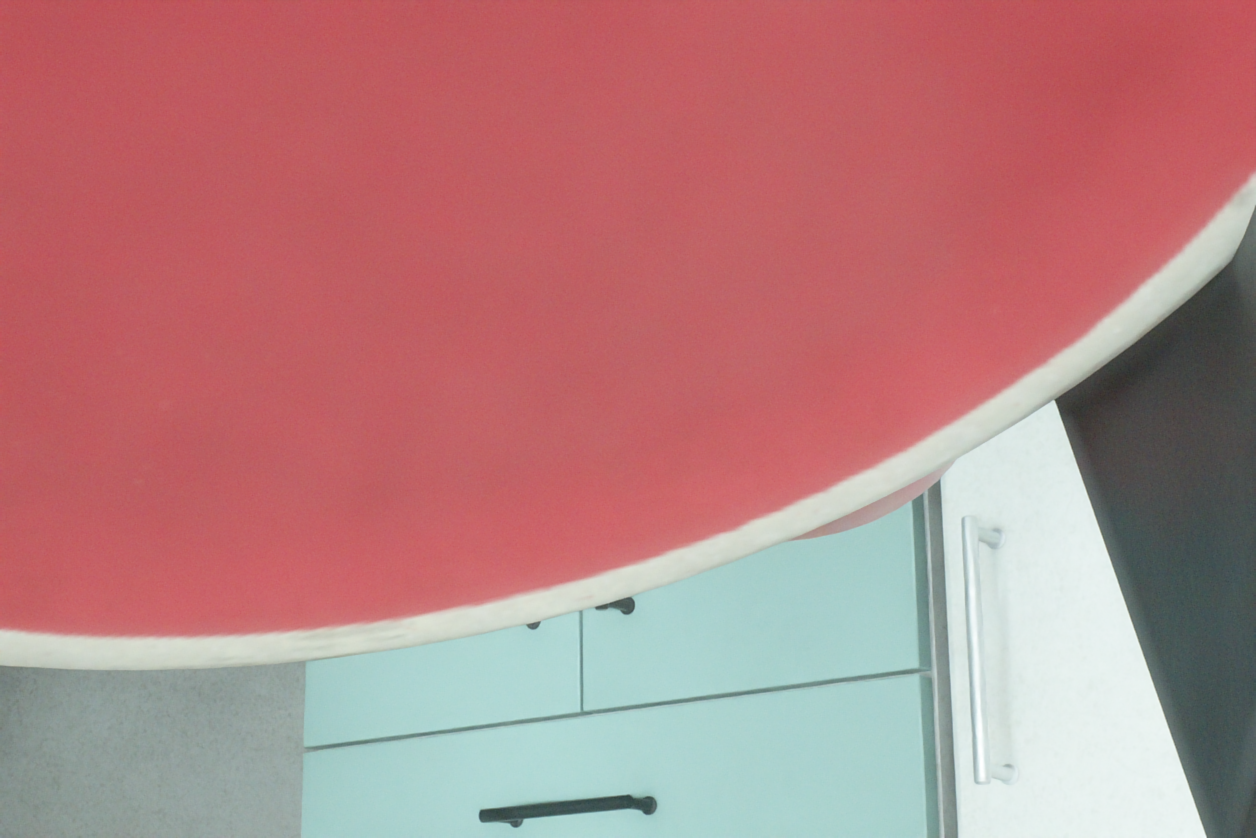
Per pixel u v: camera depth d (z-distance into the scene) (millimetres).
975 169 94
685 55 85
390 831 1925
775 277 97
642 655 1803
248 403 97
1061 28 89
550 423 102
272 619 108
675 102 87
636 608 1816
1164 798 1524
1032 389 105
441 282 93
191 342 93
